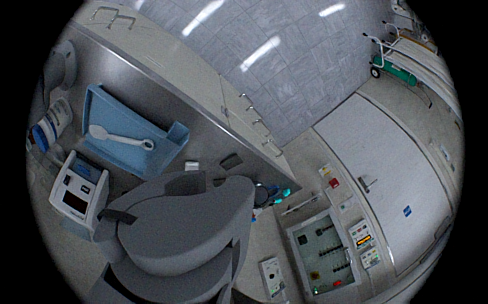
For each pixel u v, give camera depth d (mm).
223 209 59
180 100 181
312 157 1376
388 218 553
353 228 742
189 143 247
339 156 1149
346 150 1114
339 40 744
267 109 1256
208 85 389
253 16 604
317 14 569
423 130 418
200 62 558
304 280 698
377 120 921
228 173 347
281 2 513
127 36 136
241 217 62
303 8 541
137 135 179
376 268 398
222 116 311
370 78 1066
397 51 406
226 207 61
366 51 785
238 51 805
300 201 1253
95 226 146
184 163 284
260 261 719
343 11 479
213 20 584
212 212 55
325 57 897
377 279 318
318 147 1371
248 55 842
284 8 555
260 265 670
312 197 1071
